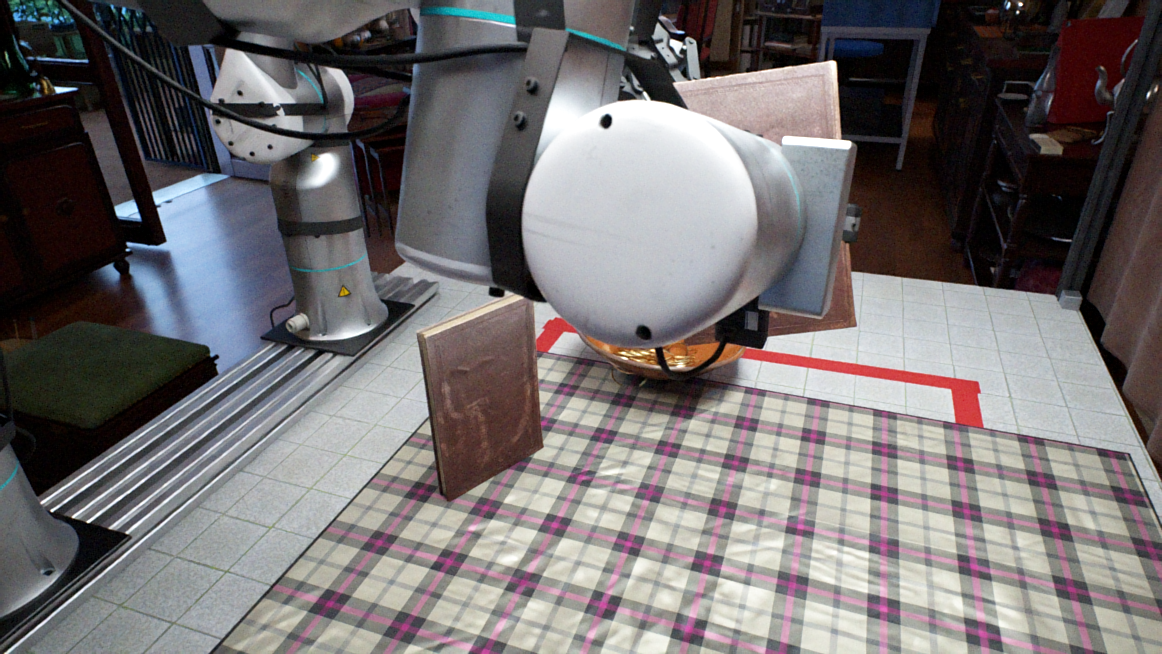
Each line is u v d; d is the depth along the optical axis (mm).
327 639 760
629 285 288
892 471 972
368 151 3722
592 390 1151
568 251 297
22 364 2075
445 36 324
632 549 859
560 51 303
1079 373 1172
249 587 824
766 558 844
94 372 2025
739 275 276
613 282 291
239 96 978
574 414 1096
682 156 273
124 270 3552
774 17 7159
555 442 1038
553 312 1386
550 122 328
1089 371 1177
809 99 662
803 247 400
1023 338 1270
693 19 5466
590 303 297
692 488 949
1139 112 1213
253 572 842
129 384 1991
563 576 826
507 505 928
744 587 808
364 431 1071
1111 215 2865
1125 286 1190
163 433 1012
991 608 780
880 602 788
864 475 966
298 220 1127
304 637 763
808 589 804
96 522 873
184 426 1044
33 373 2030
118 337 2202
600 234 290
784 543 863
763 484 953
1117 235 1309
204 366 2168
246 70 964
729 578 819
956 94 4237
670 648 743
